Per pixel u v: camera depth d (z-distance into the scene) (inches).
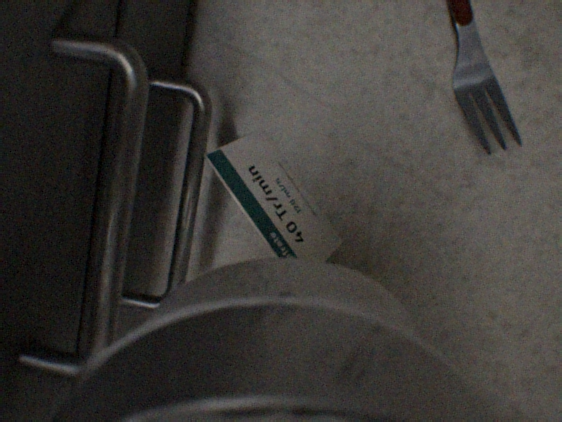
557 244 10.49
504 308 10.86
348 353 2.00
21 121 5.96
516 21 10.06
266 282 3.77
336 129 10.99
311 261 4.35
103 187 8.42
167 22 9.64
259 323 2.17
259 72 11.12
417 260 11.06
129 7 8.02
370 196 11.05
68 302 8.00
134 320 11.17
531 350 10.88
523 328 10.84
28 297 6.85
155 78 9.28
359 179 11.05
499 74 10.25
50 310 7.49
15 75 5.69
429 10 10.33
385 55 10.60
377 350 2.09
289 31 10.89
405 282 11.17
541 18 9.97
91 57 6.19
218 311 2.35
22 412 7.29
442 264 10.97
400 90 10.64
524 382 11.00
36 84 6.09
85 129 7.44
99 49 6.11
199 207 11.80
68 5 6.41
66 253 7.62
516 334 10.89
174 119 11.62
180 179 11.79
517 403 11.08
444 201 10.78
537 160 10.34
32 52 5.90
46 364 6.86
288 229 10.05
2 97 5.55
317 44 10.82
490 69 10.20
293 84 11.03
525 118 10.27
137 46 8.58
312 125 11.07
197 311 2.43
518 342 10.90
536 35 10.03
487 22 10.16
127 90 6.11
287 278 3.84
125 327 10.71
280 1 10.84
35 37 5.90
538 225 10.51
